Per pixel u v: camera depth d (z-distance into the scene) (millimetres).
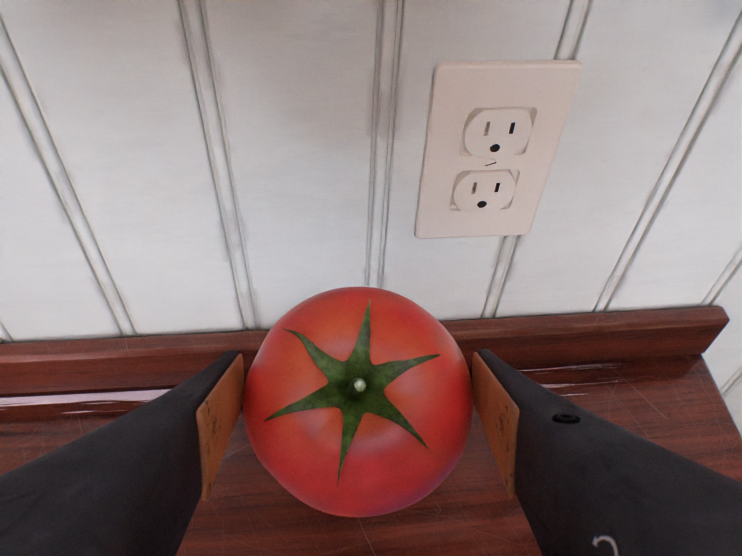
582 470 94
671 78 303
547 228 379
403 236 374
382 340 150
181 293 396
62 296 389
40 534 74
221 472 409
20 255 358
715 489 84
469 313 440
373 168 337
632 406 450
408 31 273
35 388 434
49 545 72
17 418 428
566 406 119
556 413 115
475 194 343
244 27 265
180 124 300
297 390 146
